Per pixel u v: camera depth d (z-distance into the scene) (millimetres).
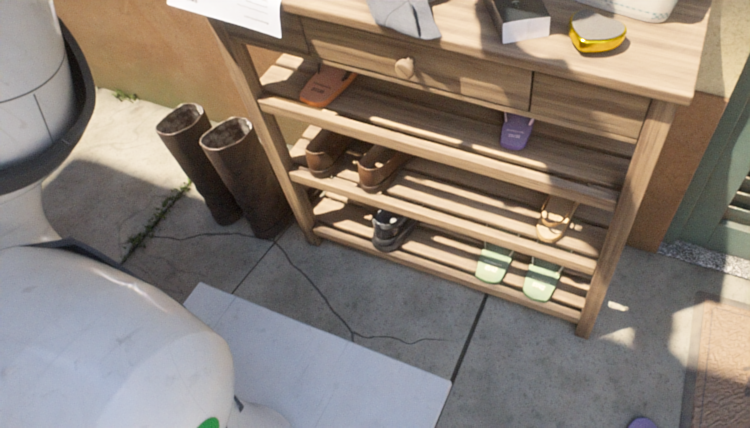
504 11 753
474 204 1201
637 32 776
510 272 1359
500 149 1003
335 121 1052
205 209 1597
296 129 1665
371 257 1491
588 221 1177
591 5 811
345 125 1046
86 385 225
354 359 625
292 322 654
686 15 799
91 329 240
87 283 261
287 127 1675
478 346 1335
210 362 265
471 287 1366
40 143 220
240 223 1566
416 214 1197
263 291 1433
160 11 1475
